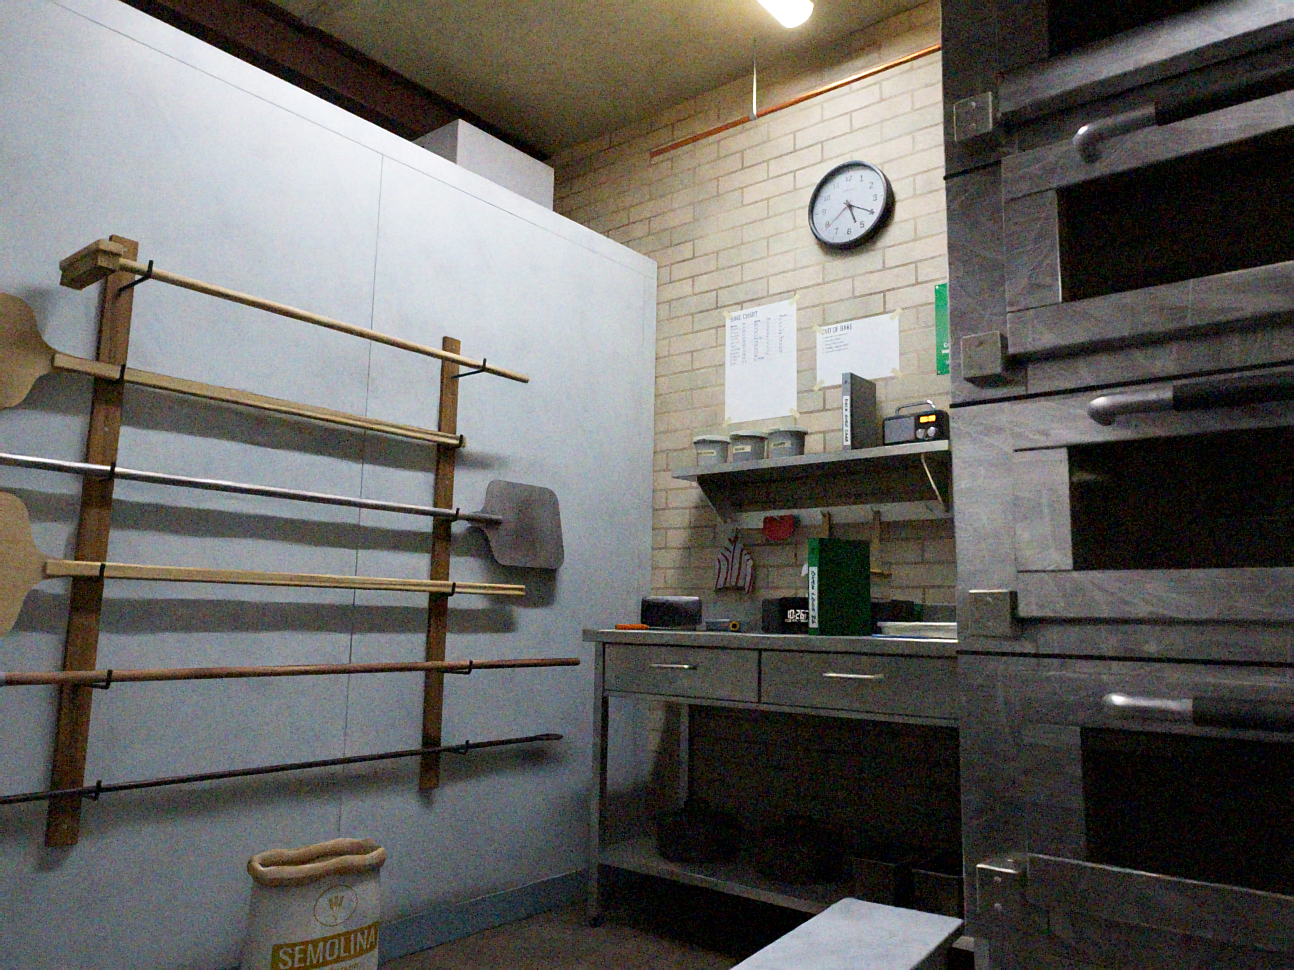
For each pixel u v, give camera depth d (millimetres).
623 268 3608
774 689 2595
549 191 3831
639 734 3473
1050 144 1165
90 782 2048
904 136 3156
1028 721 1097
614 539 3447
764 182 3499
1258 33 1039
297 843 2406
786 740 3153
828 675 2452
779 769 3155
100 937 2040
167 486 2223
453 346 2903
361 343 2669
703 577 3450
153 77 2271
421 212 2872
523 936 2793
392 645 2672
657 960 2619
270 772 2220
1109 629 1095
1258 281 1005
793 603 2723
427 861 2708
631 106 3850
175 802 2182
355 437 2631
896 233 3130
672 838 2849
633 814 3414
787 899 2493
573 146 4186
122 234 2187
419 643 2745
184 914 2178
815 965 1211
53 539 2028
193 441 2278
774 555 3271
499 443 3046
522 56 3522
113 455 2118
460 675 2852
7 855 1919
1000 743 1156
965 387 1240
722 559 3366
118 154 2194
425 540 2789
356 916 2201
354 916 2198
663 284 3751
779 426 3116
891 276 3122
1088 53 1148
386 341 2558
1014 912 1075
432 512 2751
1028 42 1198
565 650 3207
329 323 2423
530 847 3017
